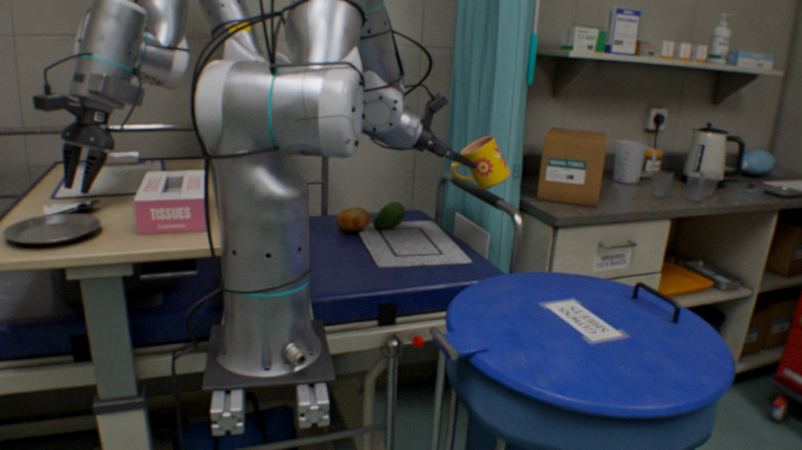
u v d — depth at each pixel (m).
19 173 1.516
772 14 2.335
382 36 0.996
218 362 0.795
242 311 0.759
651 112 2.218
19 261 0.782
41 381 0.964
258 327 0.762
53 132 1.387
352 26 0.727
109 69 0.950
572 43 1.836
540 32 1.962
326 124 0.672
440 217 1.757
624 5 2.051
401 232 1.545
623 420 0.717
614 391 0.727
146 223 0.910
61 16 1.437
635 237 1.760
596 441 0.729
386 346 1.204
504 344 0.832
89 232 0.878
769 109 2.502
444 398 2.155
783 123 2.507
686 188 2.075
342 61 0.685
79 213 1.001
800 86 2.410
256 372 0.768
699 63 1.982
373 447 1.548
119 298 0.871
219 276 0.764
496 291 1.015
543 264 1.700
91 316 0.863
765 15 2.322
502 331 0.868
